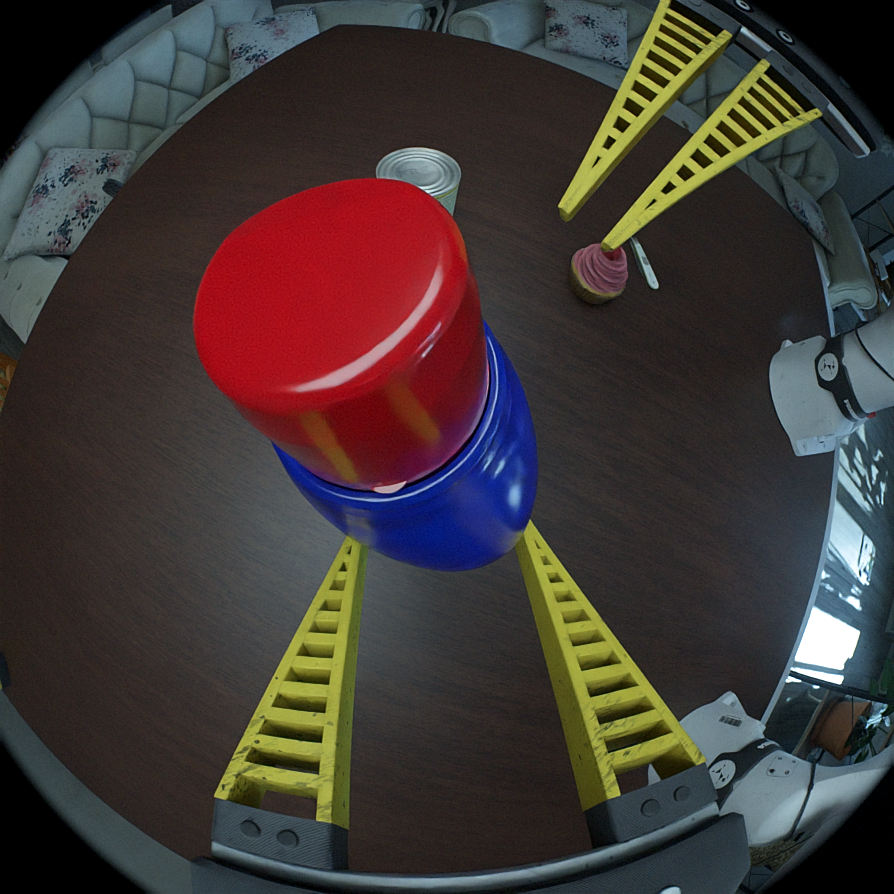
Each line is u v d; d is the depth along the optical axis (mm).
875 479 1505
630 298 405
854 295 990
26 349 292
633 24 793
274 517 324
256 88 401
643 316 404
